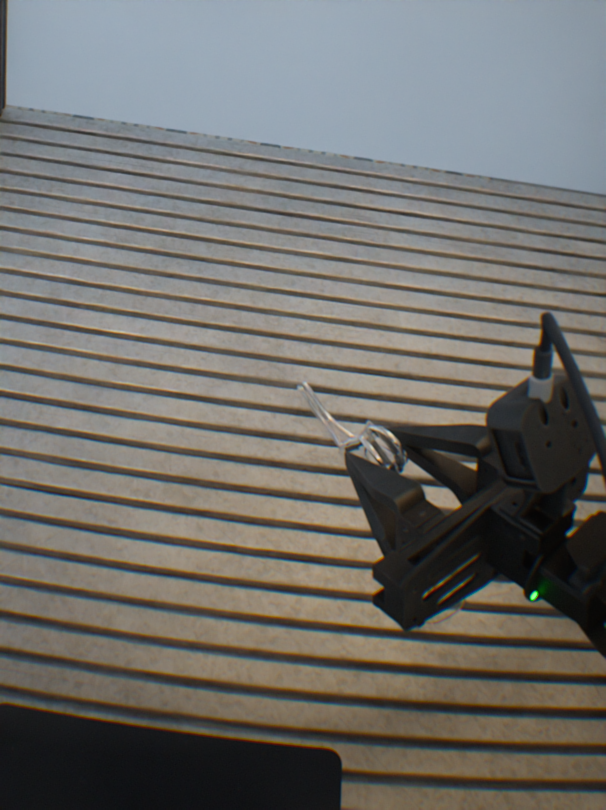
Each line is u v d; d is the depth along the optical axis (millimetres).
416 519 526
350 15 1171
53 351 1001
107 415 936
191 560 822
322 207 1202
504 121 1229
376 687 740
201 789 663
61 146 1254
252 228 1171
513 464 469
